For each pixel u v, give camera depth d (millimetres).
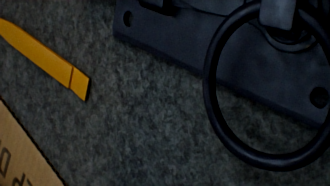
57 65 284
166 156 238
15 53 318
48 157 307
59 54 287
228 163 213
